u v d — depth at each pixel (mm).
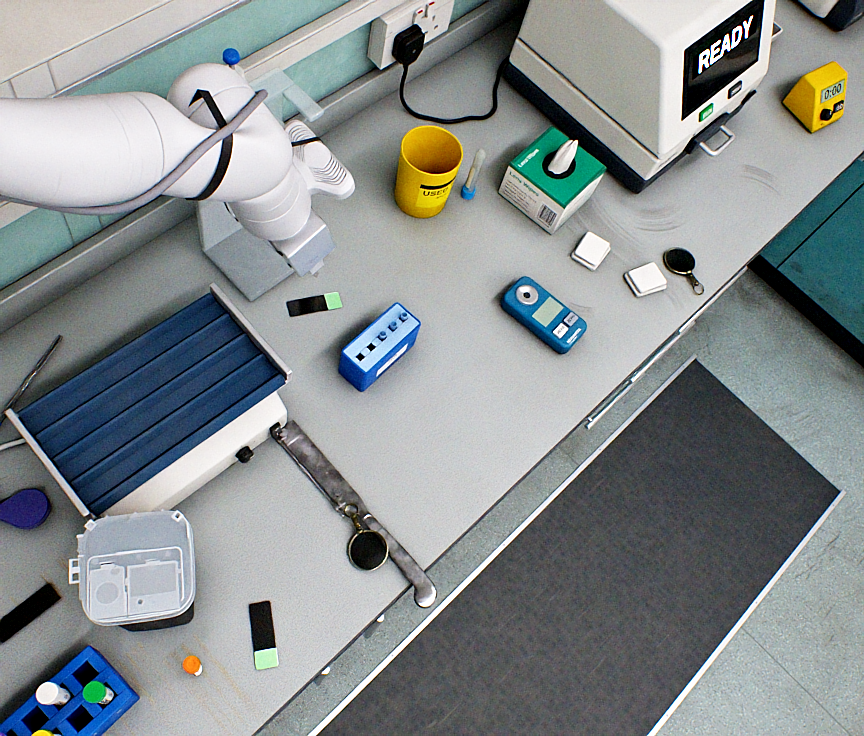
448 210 1267
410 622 1879
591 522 2048
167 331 991
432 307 1190
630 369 1199
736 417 2242
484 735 1801
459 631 1886
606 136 1295
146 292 1128
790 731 1913
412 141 1203
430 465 1087
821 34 1583
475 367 1160
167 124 550
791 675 1969
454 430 1114
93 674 916
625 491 2098
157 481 954
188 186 588
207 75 607
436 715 1802
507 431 1126
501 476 1097
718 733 1885
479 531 1995
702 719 1892
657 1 1153
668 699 1896
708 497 2128
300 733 1747
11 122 477
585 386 1175
